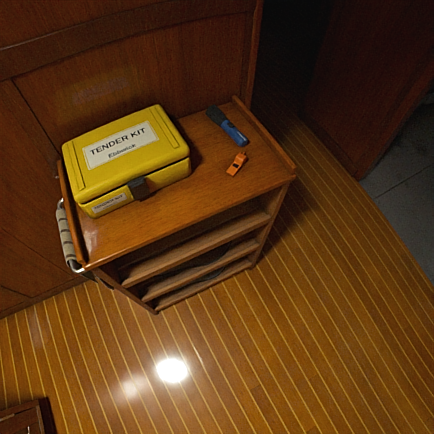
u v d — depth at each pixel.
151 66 0.486
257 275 1.149
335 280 1.136
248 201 0.763
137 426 0.856
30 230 0.690
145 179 0.472
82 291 1.100
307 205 1.312
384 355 0.974
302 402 0.904
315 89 1.370
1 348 0.960
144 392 0.920
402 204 1.326
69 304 1.071
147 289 0.843
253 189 0.543
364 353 0.983
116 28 0.382
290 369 0.967
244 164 0.572
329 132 1.434
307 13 2.497
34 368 0.933
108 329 1.030
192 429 0.859
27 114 0.426
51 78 0.401
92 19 0.356
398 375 0.932
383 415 0.865
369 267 1.162
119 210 0.518
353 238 1.230
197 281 1.044
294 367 0.970
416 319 1.039
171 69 0.514
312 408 0.891
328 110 1.358
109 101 0.507
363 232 1.245
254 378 0.953
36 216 0.661
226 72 0.583
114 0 0.347
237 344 1.016
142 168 0.466
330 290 1.115
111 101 0.510
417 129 1.629
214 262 0.888
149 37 0.430
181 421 0.872
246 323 1.055
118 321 1.048
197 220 0.518
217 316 1.068
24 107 0.412
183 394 0.922
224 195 0.535
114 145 0.485
